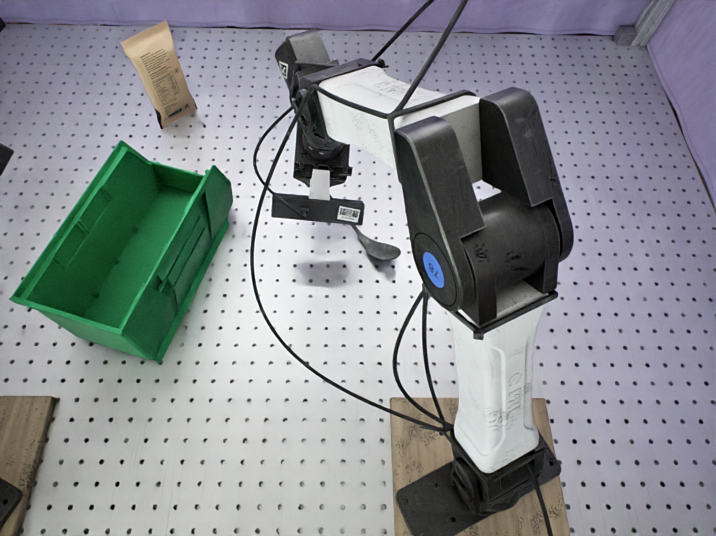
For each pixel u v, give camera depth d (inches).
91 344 26.11
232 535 21.94
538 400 24.56
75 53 36.28
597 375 25.78
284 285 27.80
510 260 11.86
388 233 29.59
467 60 36.95
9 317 26.50
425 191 11.20
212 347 25.99
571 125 34.09
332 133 17.83
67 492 22.59
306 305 27.25
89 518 22.12
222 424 24.16
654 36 37.23
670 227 30.29
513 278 12.29
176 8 36.67
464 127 12.36
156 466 23.20
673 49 34.99
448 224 11.27
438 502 21.93
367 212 30.27
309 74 18.58
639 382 25.66
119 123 33.18
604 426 24.56
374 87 15.25
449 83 35.75
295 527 22.14
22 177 30.88
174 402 24.61
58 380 24.98
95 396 24.65
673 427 24.62
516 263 11.97
